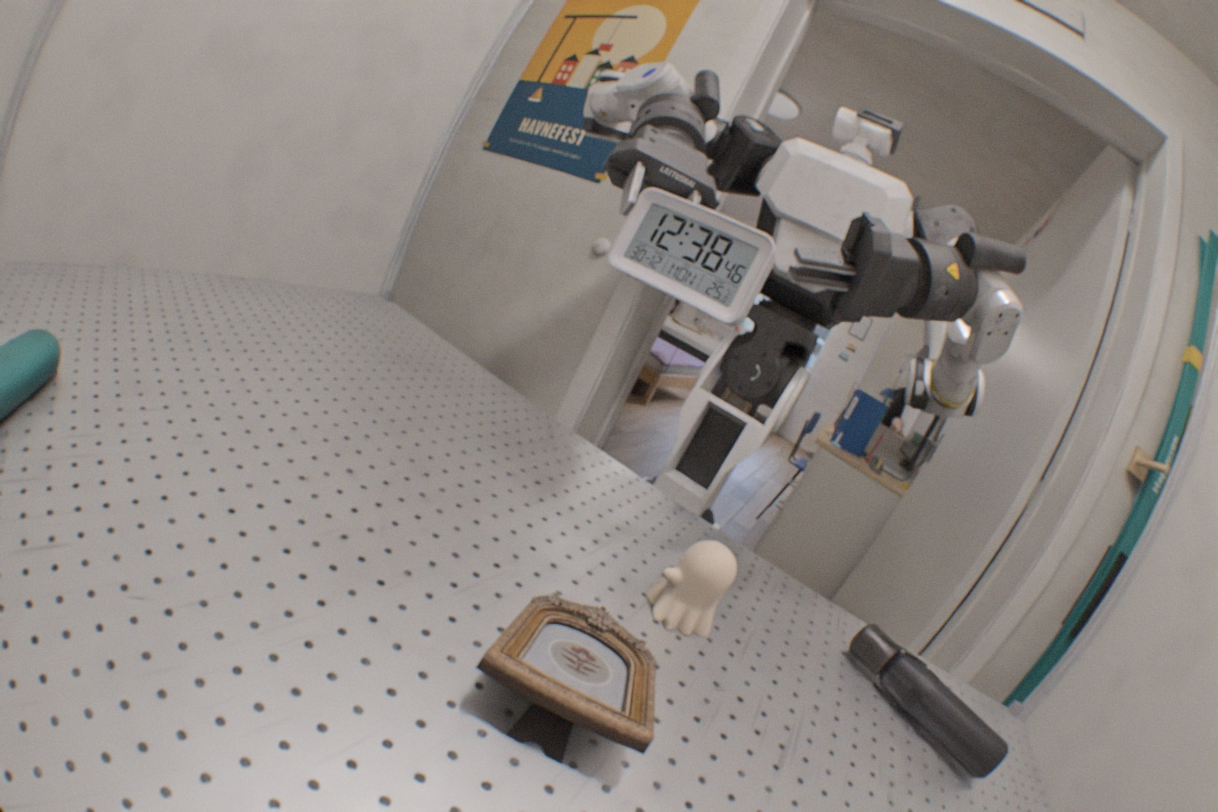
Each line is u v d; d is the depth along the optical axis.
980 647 0.722
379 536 0.329
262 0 0.379
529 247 1.259
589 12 1.153
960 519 1.141
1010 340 0.420
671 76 0.496
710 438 0.872
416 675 0.235
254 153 0.542
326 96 0.588
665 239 0.415
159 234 0.463
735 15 0.946
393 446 0.454
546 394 1.241
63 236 0.299
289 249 0.698
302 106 0.564
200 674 0.147
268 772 0.128
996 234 2.419
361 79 0.620
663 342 5.433
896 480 2.243
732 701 0.325
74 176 0.274
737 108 0.988
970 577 0.910
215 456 0.291
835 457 2.185
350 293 0.849
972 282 0.387
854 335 5.932
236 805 0.101
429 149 0.832
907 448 2.595
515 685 0.218
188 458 0.268
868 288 0.408
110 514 0.175
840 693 0.376
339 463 0.382
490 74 1.342
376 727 0.188
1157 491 0.468
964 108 1.515
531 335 1.260
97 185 0.321
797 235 0.729
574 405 1.187
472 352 1.365
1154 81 0.358
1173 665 0.162
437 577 0.323
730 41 0.961
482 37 0.750
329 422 0.430
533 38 1.256
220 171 0.507
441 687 0.236
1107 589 0.506
